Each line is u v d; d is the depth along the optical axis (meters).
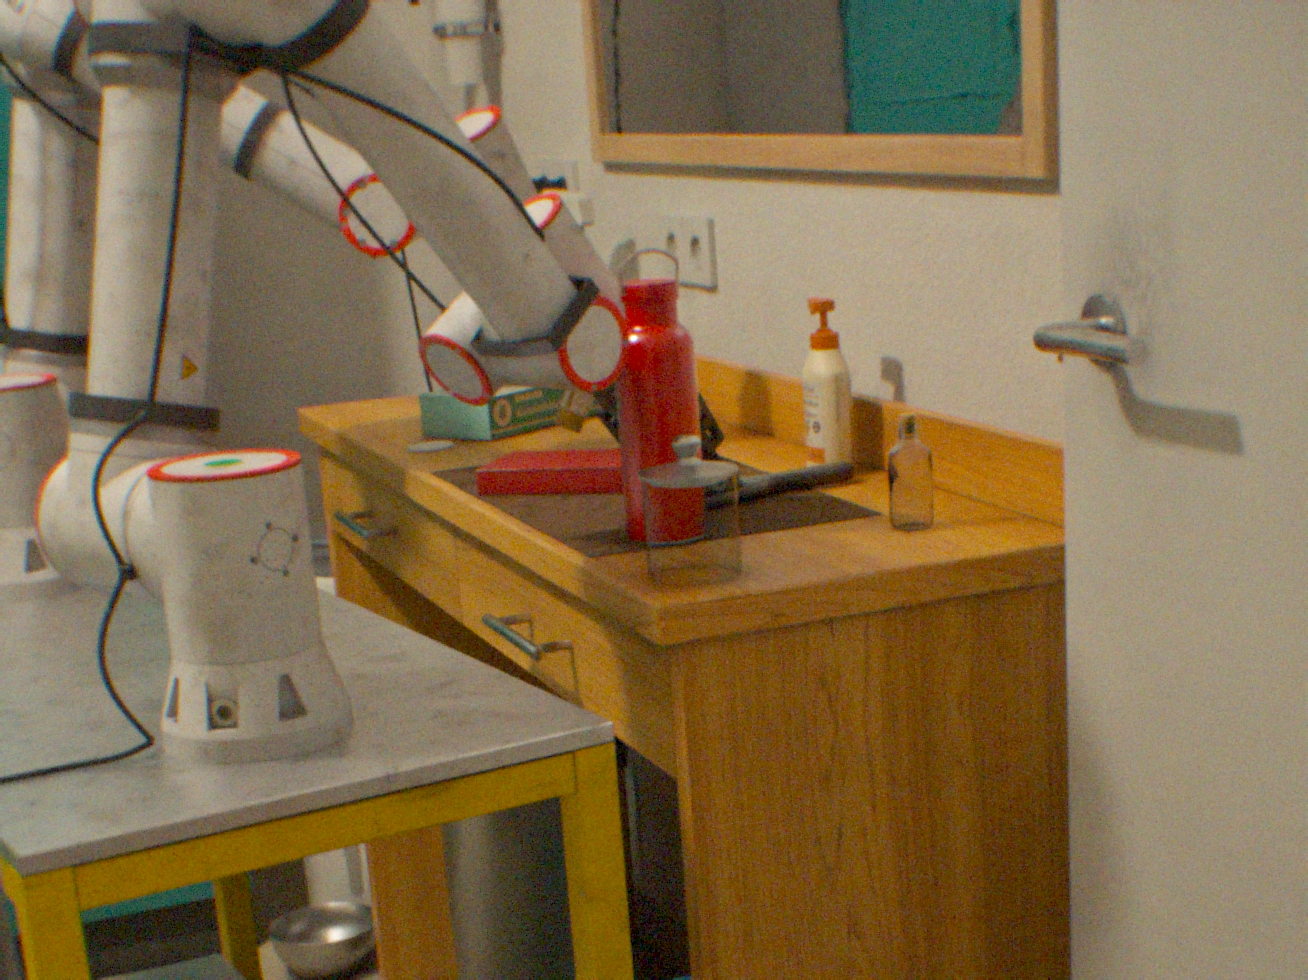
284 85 1.849
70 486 1.741
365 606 3.069
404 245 2.189
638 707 1.910
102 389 1.725
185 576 1.639
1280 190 1.413
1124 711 1.691
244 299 3.664
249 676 1.655
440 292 3.786
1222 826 1.599
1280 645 1.498
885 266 2.249
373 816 1.616
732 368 2.585
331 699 1.695
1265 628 1.510
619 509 2.148
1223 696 1.569
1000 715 1.918
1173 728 1.634
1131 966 1.748
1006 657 1.905
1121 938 1.754
